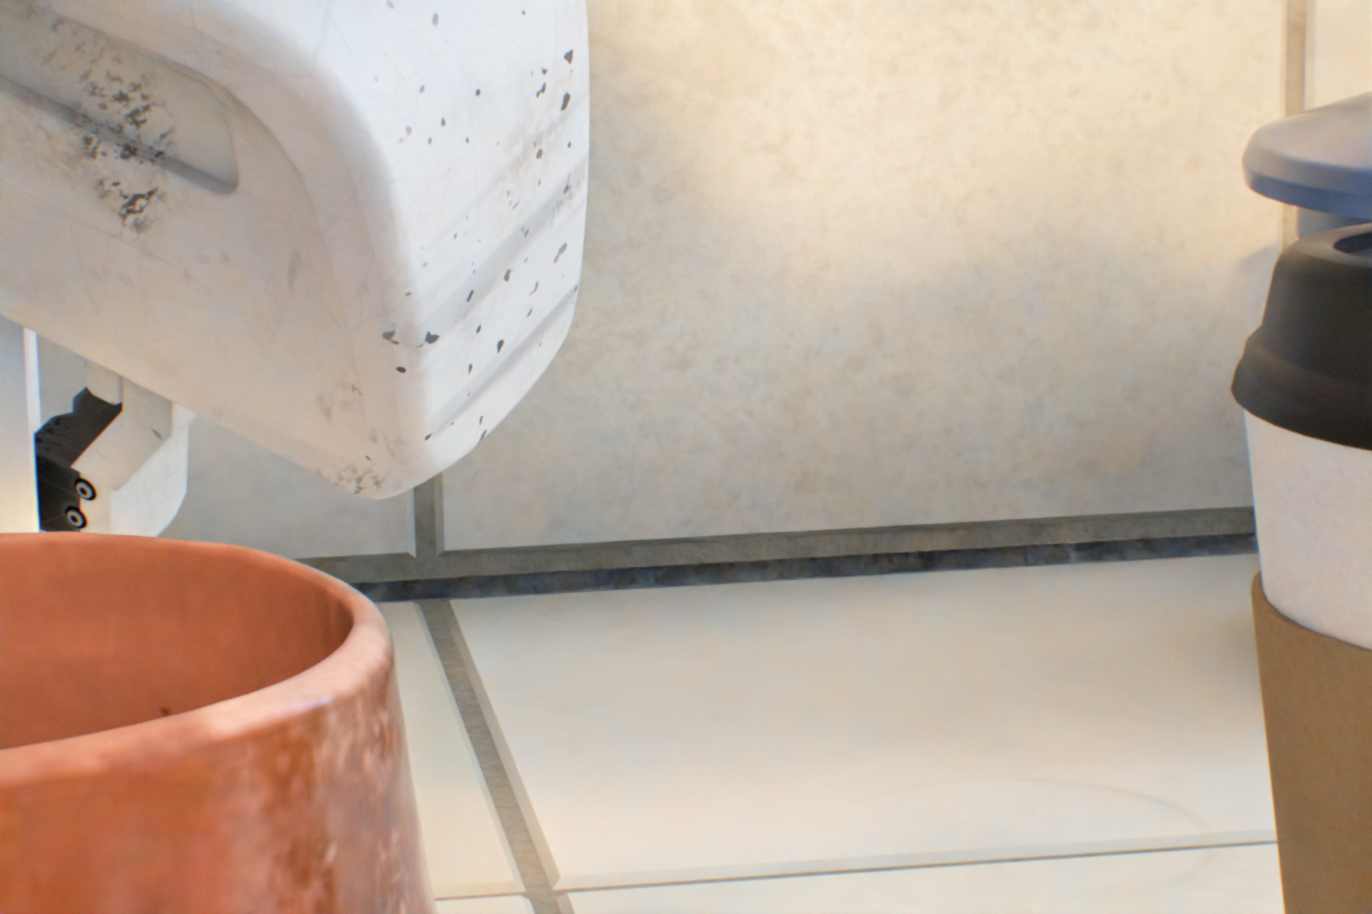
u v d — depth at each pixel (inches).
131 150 18.27
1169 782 22.44
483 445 26.65
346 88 17.01
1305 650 14.84
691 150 26.44
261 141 17.59
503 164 18.02
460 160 17.69
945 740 23.30
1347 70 27.06
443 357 18.13
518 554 26.91
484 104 17.74
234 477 26.43
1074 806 22.04
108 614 16.94
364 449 18.50
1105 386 27.28
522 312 18.70
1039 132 26.81
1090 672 24.66
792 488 27.07
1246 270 27.26
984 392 27.15
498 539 26.82
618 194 26.43
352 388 18.26
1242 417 27.49
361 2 17.21
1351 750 14.73
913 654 25.13
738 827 21.76
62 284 19.05
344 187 17.26
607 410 26.74
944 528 27.36
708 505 27.00
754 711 23.94
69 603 16.97
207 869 14.18
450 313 18.04
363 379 18.11
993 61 26.64
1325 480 14.54
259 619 16.54
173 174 18.18
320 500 26.56
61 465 20.55
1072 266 27.05
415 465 18.48
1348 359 14.42
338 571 26.73
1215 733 23.36
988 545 27.44
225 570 16.62
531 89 18.07
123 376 19.30
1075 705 23.96
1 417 20.45
